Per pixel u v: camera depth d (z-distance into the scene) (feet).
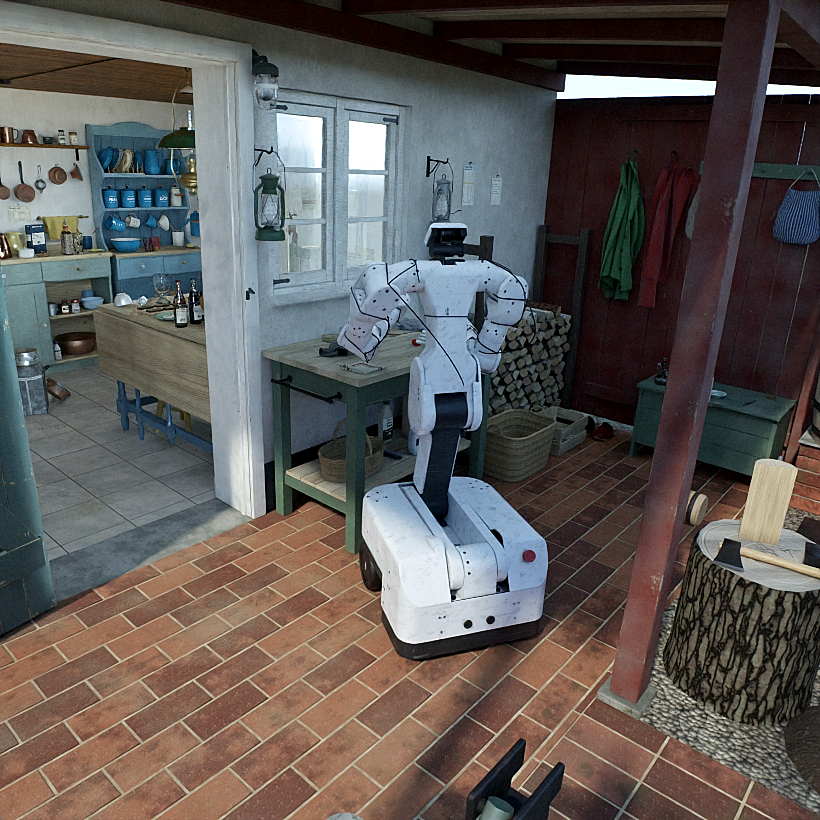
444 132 10.894
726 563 6.230
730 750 6.029
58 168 15.616
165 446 12.141
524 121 12.548
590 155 12.972
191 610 7.704
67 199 16.113
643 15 7.914
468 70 10.960
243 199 8.262
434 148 10.808
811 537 9.820
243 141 8.049
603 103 12.558
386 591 7.138
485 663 7.068
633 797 5.534
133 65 10.906
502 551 6.951
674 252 12.351
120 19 6.661
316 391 8.763
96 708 6.224
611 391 13.716
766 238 11.265
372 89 9.490
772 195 11.046
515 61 11.616
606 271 12.678
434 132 10.711
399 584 6.676
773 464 6.459
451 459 7.694
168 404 11.356
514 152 12.553
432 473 7.731
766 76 4.667
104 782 5.460
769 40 4.532
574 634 7.567
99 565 8.466
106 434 12.556
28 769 5.529
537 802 1.427
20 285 14.753
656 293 12.757
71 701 6.287
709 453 11.492
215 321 9.241
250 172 8.238
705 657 6.485
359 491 8.720
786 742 6.111
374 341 7.487
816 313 11.026
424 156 10.676
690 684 6.667
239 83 7.803
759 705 6.258
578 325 13.699
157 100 16.924
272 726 6.138
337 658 7.054
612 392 13.706
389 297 6.827
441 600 6.724
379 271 6.892
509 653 7.231
